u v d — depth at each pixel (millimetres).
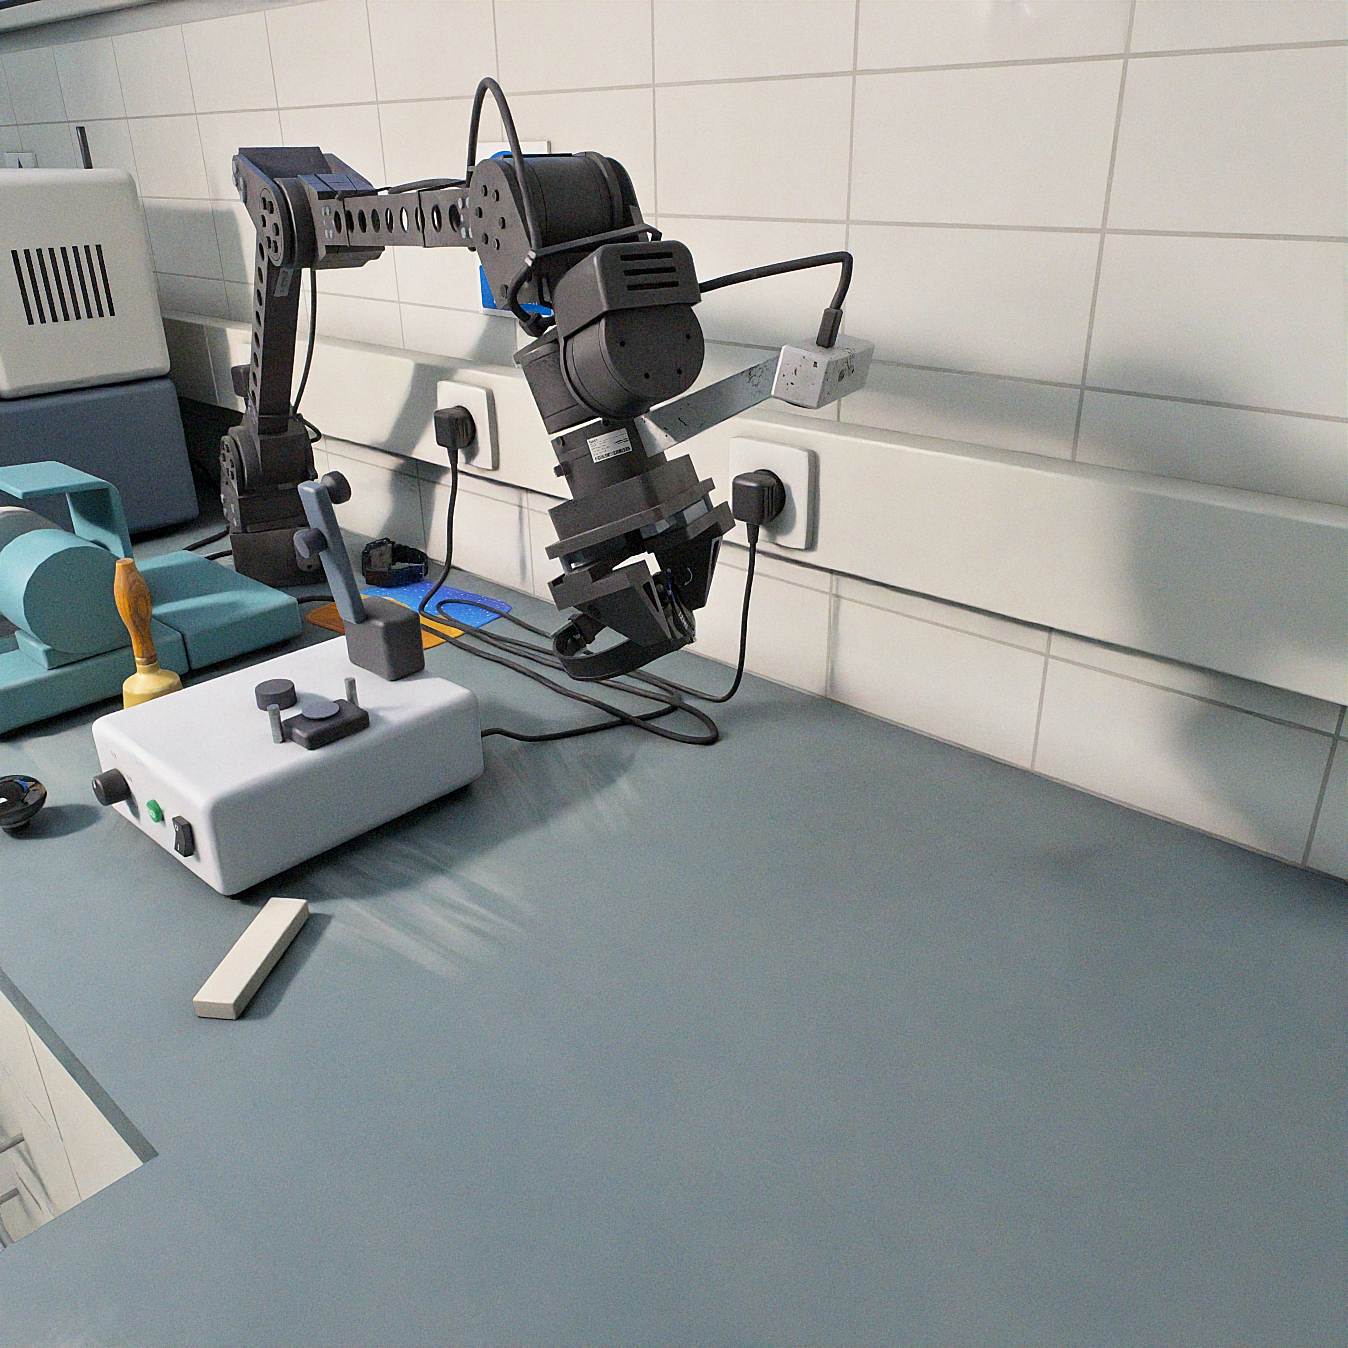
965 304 825
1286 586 696
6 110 1834
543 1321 489
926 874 784
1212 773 809
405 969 701
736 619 1081
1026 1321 486
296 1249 523
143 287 1387
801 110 866
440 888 777
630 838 830
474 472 1218
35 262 1295
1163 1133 577
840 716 1002
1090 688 853
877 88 819
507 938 727
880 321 876
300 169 968
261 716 828
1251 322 701
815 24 836
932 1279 504
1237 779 798
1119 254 742
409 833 840
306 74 1269
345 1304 498
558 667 1096
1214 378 726
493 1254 519
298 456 1249
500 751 953
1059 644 859
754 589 1053
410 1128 587
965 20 762
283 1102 604
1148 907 746
